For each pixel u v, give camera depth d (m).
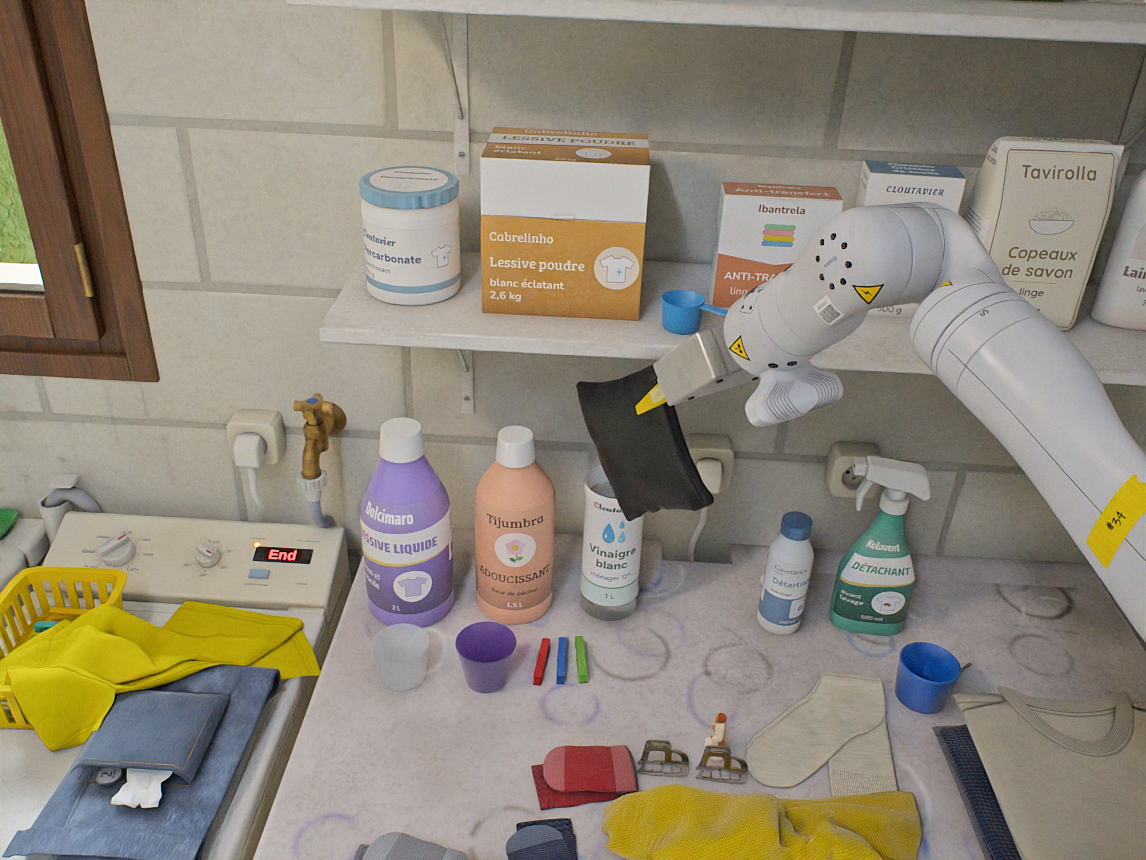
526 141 1.052
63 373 1.353
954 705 1.197
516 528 1.207
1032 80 1.110
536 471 1.214
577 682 1.207
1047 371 0.566
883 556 1.243
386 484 1.187
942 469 1.378
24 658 1.184
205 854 1.013
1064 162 1.013
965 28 0.863
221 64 1.143
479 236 1.235
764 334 0.789
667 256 1.236
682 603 1.338
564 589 1.354
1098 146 1.009
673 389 0.899
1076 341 1.077
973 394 0.601
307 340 1.319
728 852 0.943
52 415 1.401
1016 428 0.572
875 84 1.120
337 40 1.124
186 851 0.978
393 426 1.183
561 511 1.444
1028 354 0.577
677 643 1.272
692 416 1.352
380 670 1.213
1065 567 1.434
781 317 0.763
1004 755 1.043
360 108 1.162
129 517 1.411
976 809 1.024
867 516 1.422
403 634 1.268
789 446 1.369
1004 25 0.860
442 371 1.334
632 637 1.278
